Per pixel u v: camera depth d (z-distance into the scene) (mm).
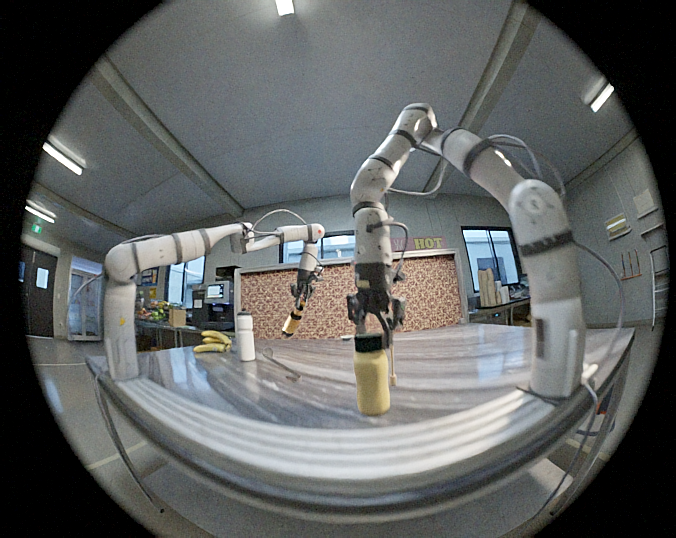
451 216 2408
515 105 777
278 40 513
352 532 201
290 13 308
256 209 2551
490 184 269
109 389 139
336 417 289
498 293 1658
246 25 326
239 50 500
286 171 1919
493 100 767
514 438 96
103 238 1877
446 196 2479
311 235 745
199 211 2329
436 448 132
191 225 2585
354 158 1822
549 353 137
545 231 155
